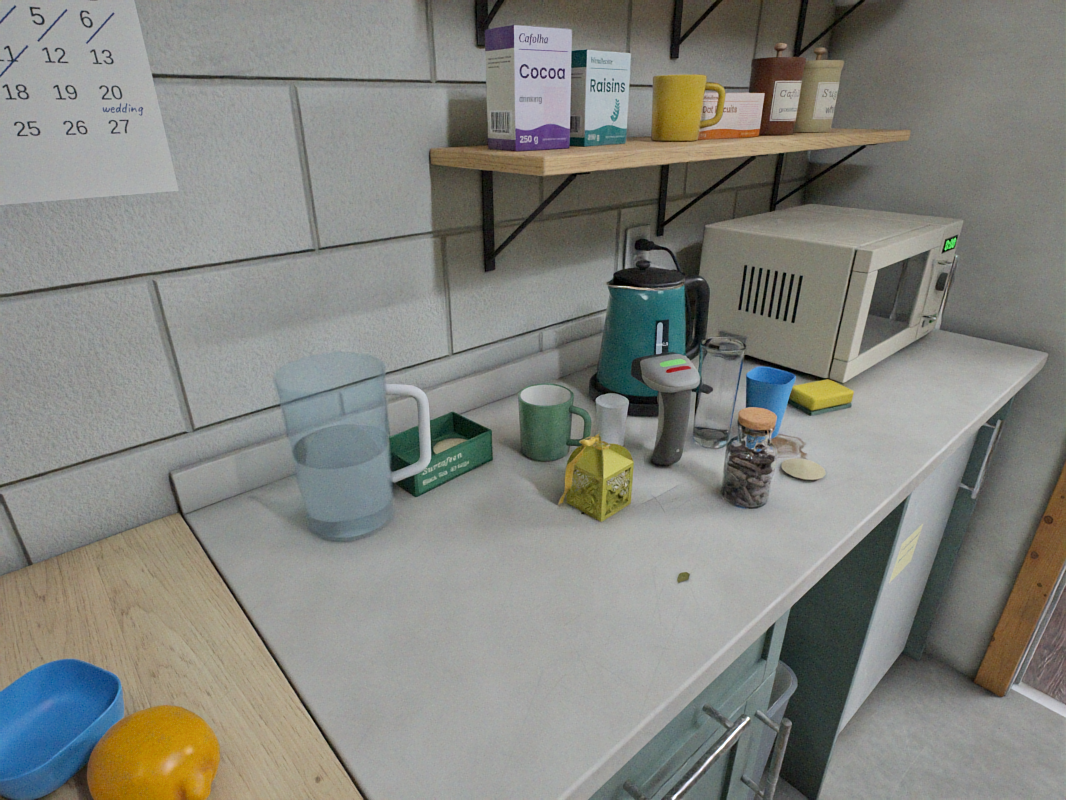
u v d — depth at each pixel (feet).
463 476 2.913
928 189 4.645
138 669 1.923
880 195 4.897
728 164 4.497
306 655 1.968
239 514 2.653
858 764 4.735
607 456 2.565
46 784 1.513
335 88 2.554
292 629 2.066
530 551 2.419
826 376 3.800
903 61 4.534
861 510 2.647
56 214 2.096
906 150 4.679
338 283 2.832
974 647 5.350
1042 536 4.692
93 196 2.137
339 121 2.607
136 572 2.326
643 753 2.045
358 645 2.003
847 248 3.494
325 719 1.761
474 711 1.781
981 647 5.306
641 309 3.289
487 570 2.322
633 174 3.878
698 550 2.417
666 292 3.265
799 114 4.089
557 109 2.690
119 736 1.468
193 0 2.154
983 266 4.526
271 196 2.525
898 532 3.469
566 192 3.562
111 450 2.436
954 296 4.717
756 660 2.513
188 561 2.380
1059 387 4.396
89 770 1.458
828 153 5.095
